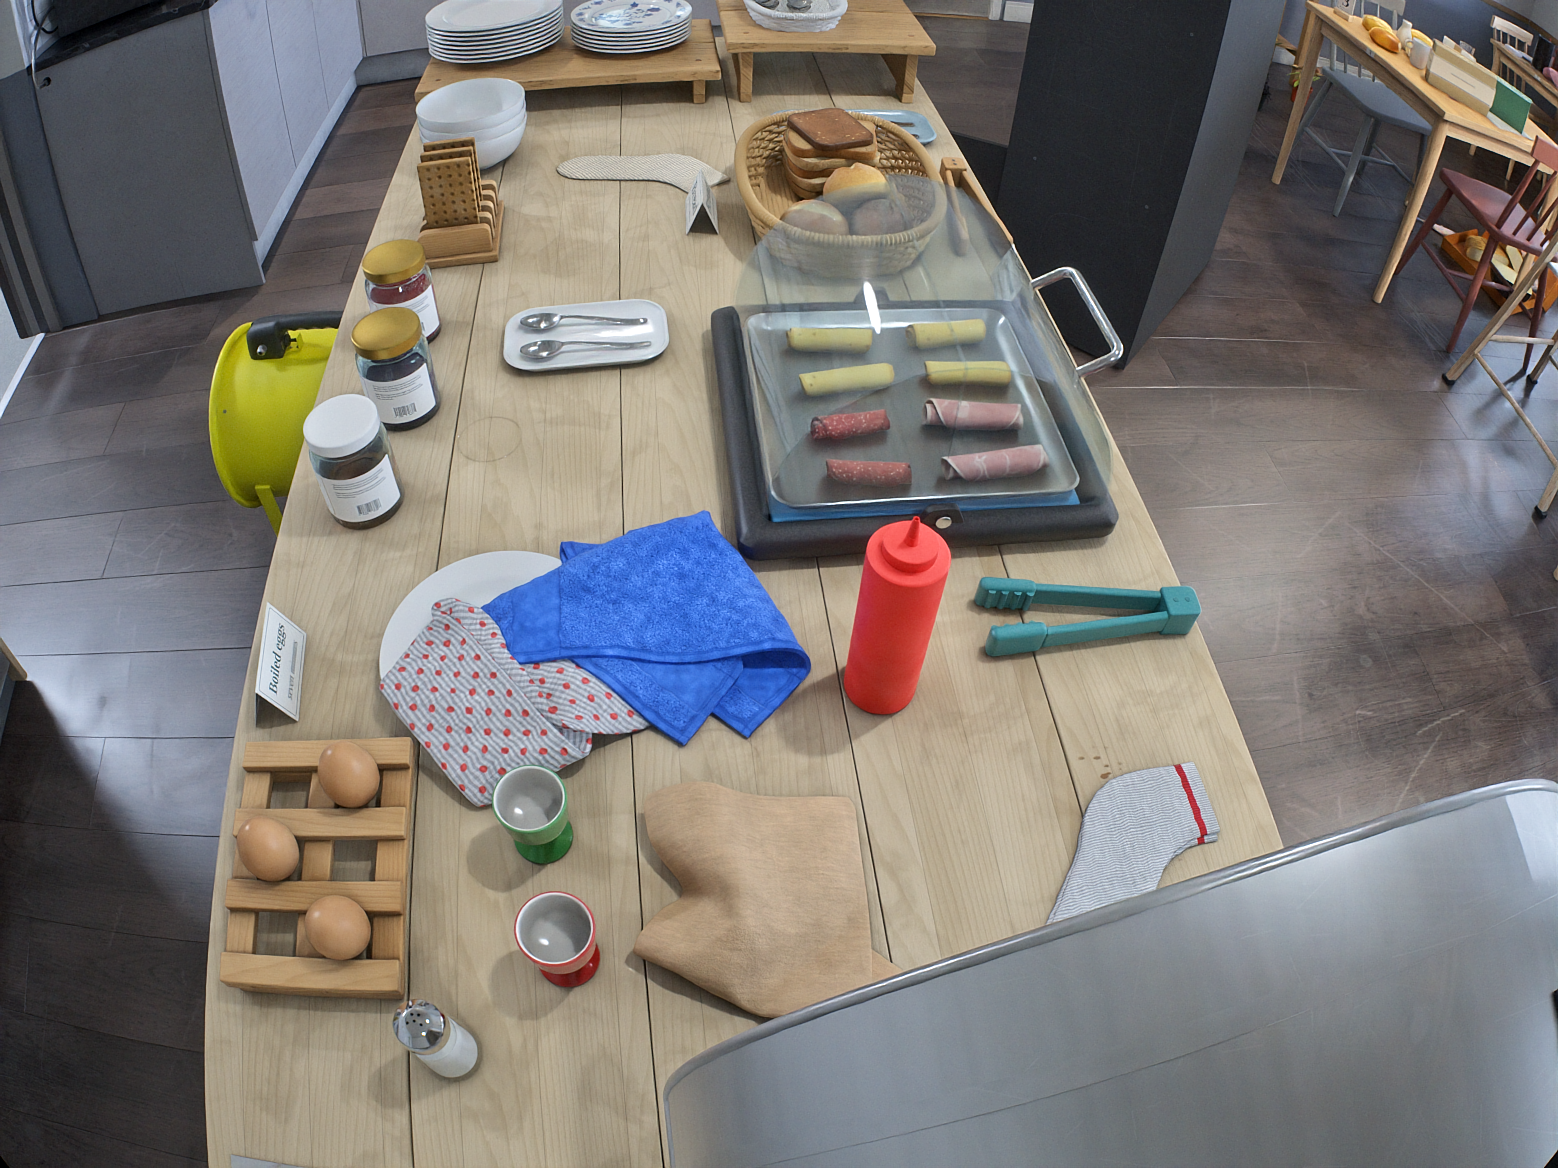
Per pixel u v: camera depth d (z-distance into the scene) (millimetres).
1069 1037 218
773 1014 587
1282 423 2205
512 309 1053
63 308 2251
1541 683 1727
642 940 606
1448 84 2151
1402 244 2445
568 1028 583
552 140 1319
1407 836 223
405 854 631
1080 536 855
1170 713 758
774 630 765
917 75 3366
